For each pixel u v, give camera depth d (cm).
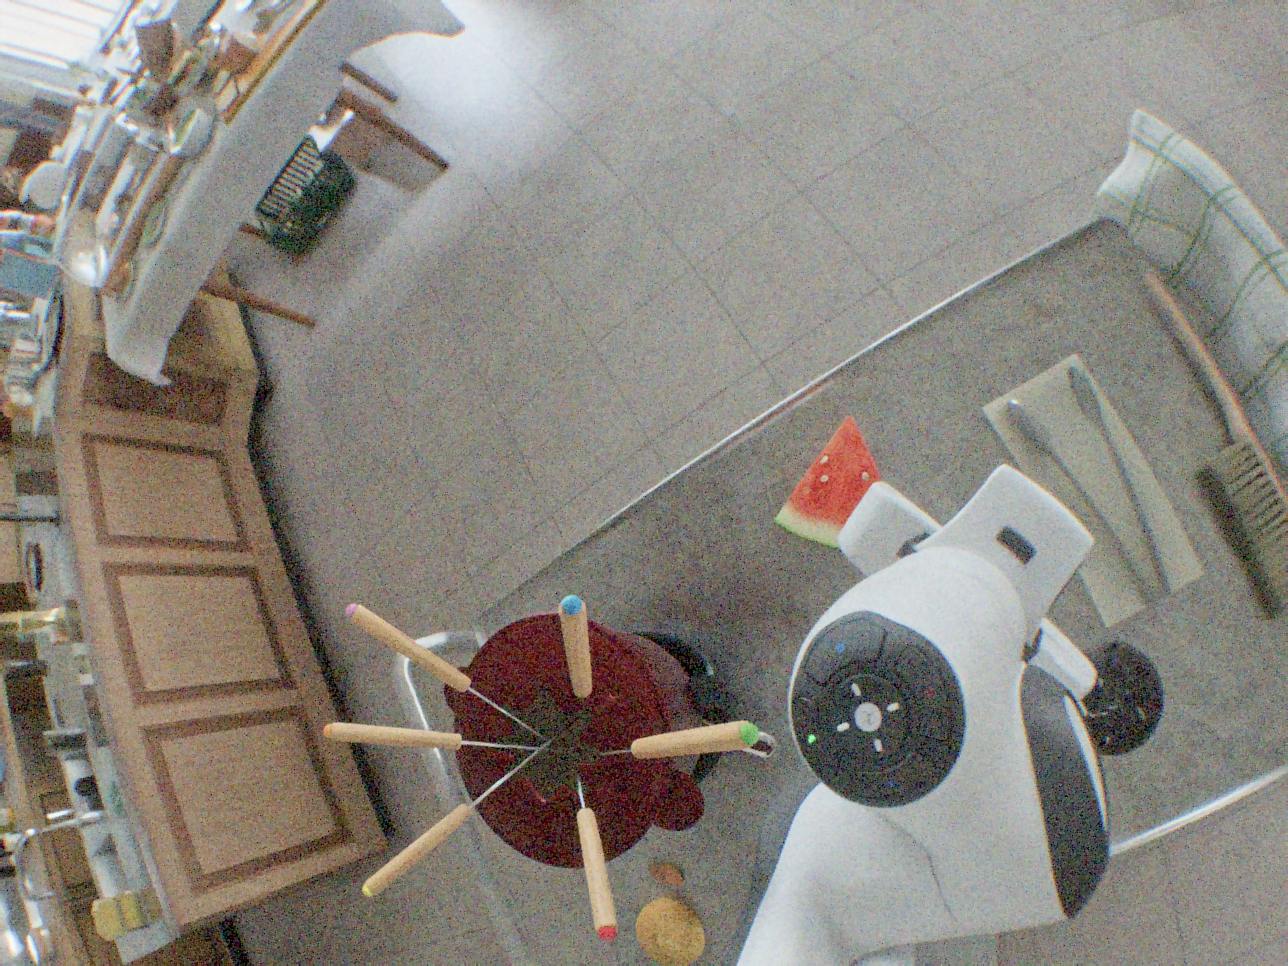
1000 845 19.5
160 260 134.7
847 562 47.5
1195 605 31.1
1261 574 25.9
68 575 149.3
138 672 157.5
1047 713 19.1
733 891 57.9
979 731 17.6
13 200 260.0
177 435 195.7
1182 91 41.2
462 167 155.2
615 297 137.4
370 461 195.0
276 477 227.0
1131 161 21.1
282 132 114.0
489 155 149.0
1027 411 34.1
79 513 156.6
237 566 197.7
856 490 44.3
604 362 142.7
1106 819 20.9
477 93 146.3
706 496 53.6
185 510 188.5
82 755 177.2
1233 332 23.3
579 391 148.2
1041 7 52.8
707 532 54.2
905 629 18.6
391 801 212.3
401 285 176.5
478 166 151.9
